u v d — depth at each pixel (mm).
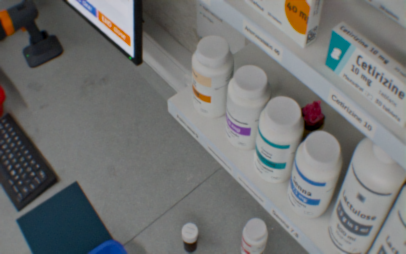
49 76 1403
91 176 1197
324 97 506
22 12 1307
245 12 556
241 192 1173
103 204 1150
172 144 1257
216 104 781
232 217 1132
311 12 488
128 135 1273
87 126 1291
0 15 1306
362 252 648
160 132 1280
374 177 536
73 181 1187
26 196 1141
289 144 666
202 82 752
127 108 1328
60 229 1104
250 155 762
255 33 549
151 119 1306
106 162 1222
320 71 500
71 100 1346
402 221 520
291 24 518
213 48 738
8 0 1441
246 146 759
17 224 1111
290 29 523
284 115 661
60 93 1362
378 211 569
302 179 642
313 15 494
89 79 1394
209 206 1150
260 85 693
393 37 536
